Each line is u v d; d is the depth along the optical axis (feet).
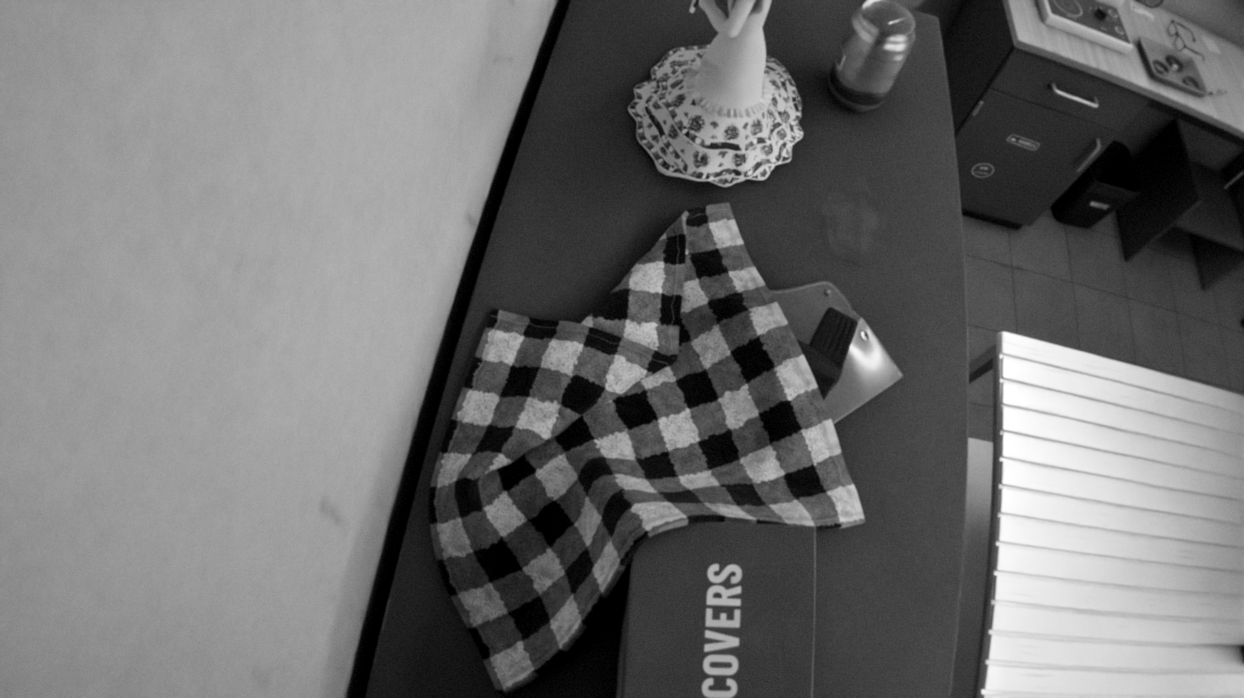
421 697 1.483
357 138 1.120
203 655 0.858
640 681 1.256
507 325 1.849
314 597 1.260
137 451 0.684
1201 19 5.690
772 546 1.366
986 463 6.078
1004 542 3.721
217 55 0.692
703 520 1.380
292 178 0.937
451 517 1.624
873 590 1.607
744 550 1.362
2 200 0.439
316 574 1.259
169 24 0.595
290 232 0.966
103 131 0.545
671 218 2.011
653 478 1.639
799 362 1.695
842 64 2.067
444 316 1.869
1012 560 3.649
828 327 1.736
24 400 0.500
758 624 1.303
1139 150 7.872
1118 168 7.569
